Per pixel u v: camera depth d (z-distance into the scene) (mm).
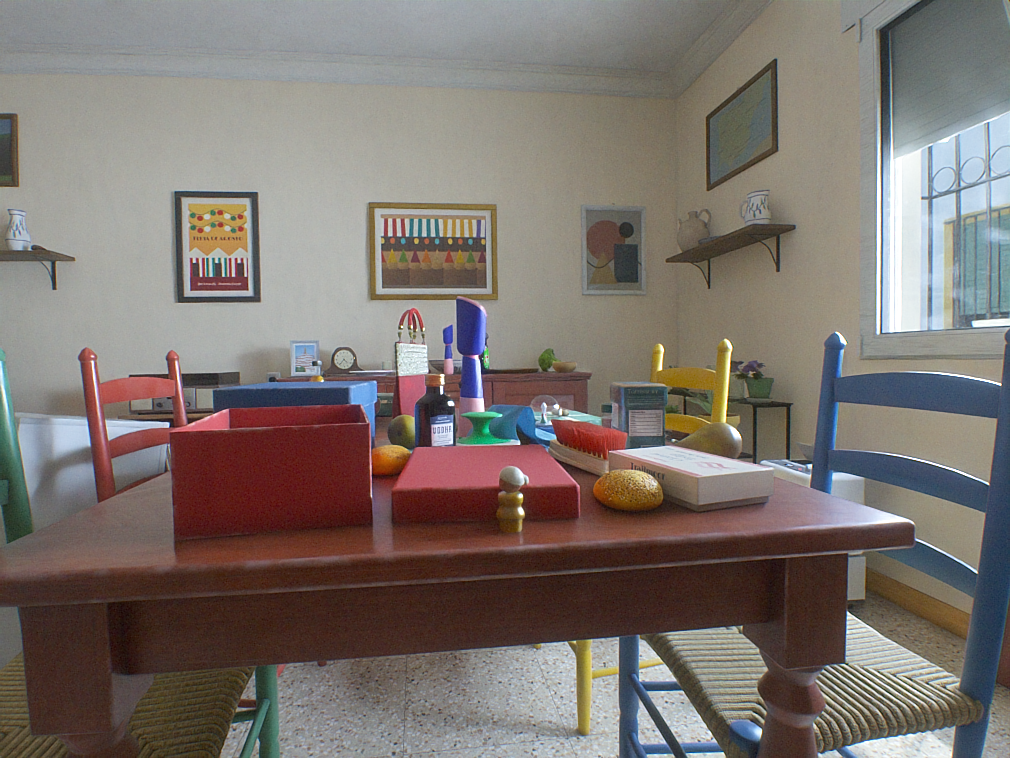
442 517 514
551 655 1593
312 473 495
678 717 1302
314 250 3155
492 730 1270
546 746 1214
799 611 516
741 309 2761
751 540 464
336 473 501
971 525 1600
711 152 2992
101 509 571
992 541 663
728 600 532
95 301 3017
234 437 476
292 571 417
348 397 770
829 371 981
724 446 728
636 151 3373
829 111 2131
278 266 3133
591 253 3354
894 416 1869
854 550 478
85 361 1158
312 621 483
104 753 460
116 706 447
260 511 484
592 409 3397
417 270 3220
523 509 516
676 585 525
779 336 2471
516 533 476
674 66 3206
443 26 2799
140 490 657
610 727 1272
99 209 3002
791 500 564
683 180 3329
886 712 650
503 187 3278
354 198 3172
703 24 2802
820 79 2173
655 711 882
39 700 434
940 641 1605
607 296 3383
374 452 739
